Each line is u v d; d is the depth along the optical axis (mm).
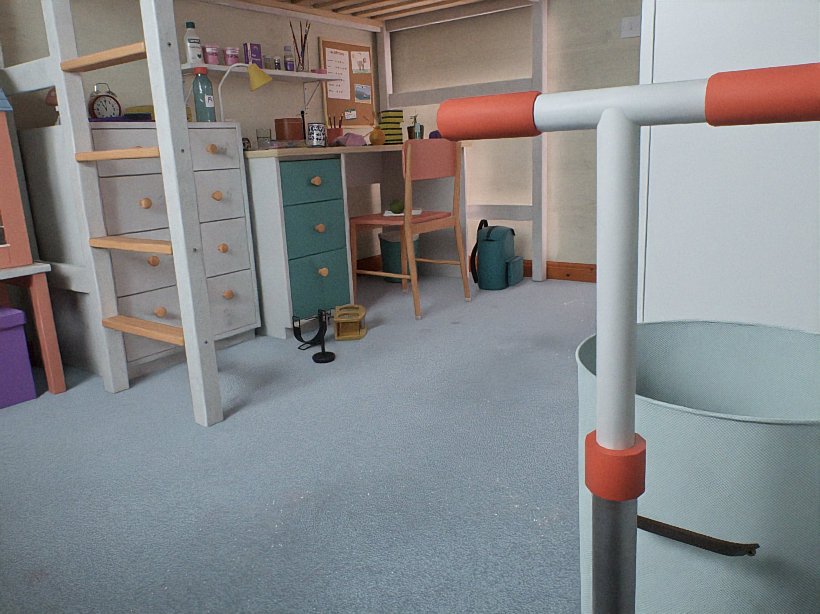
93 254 1842
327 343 2346
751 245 852
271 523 1218
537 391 1797
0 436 1674
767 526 578
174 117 1497
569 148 3075
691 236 895
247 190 2370
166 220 2074
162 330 1718
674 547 622
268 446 1540
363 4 3044
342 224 2558
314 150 2358
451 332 2408
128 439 1618
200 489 1356
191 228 1563
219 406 1685
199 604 1006
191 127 2110
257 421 1688
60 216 2039
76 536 1207
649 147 907
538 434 1533
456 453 1458
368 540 1150
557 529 1154
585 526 747
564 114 398
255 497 1313
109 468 1469
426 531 1168
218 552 1136
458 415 1663
